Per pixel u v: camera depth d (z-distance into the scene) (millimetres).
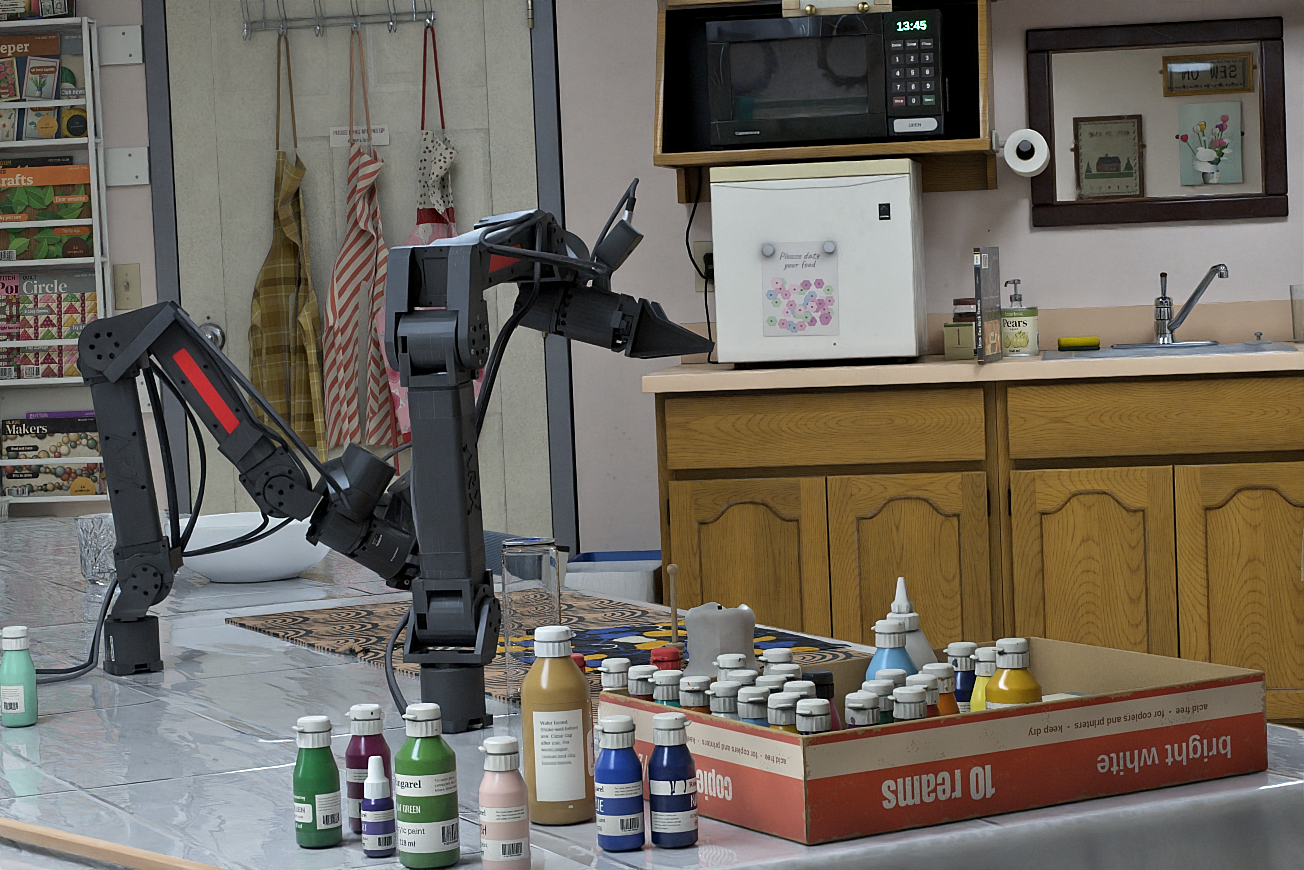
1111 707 2308
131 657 3263
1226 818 2300
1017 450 6466
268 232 7313
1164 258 6992
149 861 2135
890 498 6519
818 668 2539
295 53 7272
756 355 6631
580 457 7238
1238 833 2305
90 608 3947
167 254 7349
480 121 7211
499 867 2101
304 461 7338
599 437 7227
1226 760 2369
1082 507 6461
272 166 7300
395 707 2945
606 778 2174
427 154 7204
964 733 2237
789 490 6548
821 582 6551
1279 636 6415
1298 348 6542
